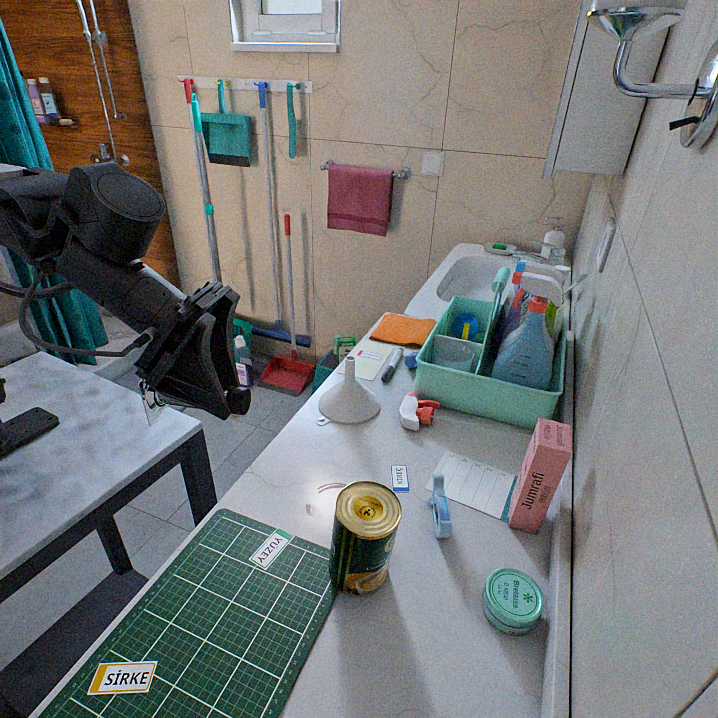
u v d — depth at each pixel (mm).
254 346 2752
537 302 830
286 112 1995
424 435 841
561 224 1790
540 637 537
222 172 2261
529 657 517
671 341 407
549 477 602
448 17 1611
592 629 430
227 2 1870
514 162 1749
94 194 351
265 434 2114
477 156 1788
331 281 2322
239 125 2073
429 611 559
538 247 1863
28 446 735
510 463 786
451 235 1976
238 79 1998
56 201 378
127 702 463
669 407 372
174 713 457
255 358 2689
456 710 471
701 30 579
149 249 2700
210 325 404
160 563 1534
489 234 1913
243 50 1908
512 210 1834
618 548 412
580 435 725
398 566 610
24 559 577
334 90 1875
